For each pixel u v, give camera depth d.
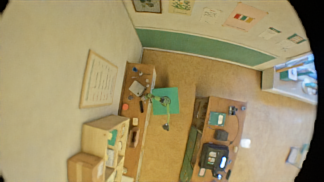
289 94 2.086
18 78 0.417
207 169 1.773
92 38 0.965
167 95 2.063
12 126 0.398
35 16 0.422
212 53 2.432
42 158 0.586
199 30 1.724
